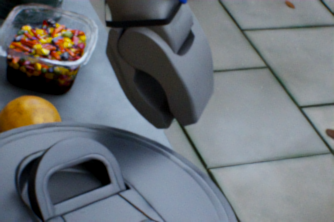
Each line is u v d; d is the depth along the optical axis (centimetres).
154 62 87.5
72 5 126.9
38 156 80.5
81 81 113.7
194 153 243.6
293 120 264.5
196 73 90.4
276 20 307.1
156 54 86.9
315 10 318.1
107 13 288.7
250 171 242.5
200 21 296.5
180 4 88.1
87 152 77.7
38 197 74.4
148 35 86.0
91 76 114.9
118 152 83.5
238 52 286.7
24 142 82.1
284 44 296.3
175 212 78.7
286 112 266.9
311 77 284.3
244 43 291.6
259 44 293.1
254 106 266.0
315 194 240.6
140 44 86.8
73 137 84.0
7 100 107.7
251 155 247.9
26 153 80.8
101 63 117.5
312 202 237.9
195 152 245.0
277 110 266.8
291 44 297.2
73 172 81.9
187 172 83.7
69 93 111.3
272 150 251.5
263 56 288.0
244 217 228.0
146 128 109.0
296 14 313.1
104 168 79.0
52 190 79.6
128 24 86.1
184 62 88.7
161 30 86.5
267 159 248.3
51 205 75.1
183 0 87.6
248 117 261.2
